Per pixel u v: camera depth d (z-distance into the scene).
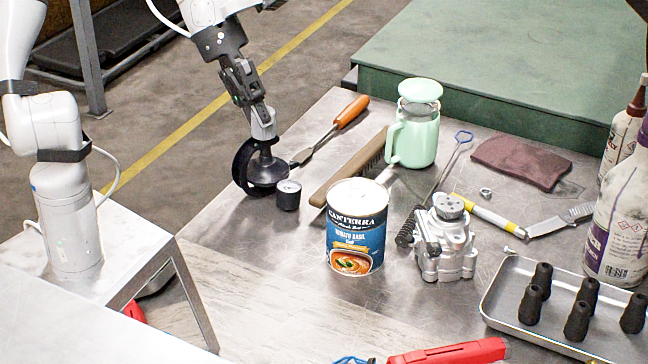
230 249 1.199
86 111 3.225
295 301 1.109
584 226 1.256
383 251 1.163
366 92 1.599
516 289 1.122
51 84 3.396
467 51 1.597
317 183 1.337
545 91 1.472
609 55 1.592
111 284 1.363
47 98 1.212
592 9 1.769
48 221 1.301
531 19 1.723
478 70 1.534
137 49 3.667
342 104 1.545
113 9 3.743
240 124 3.163
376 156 1.382
